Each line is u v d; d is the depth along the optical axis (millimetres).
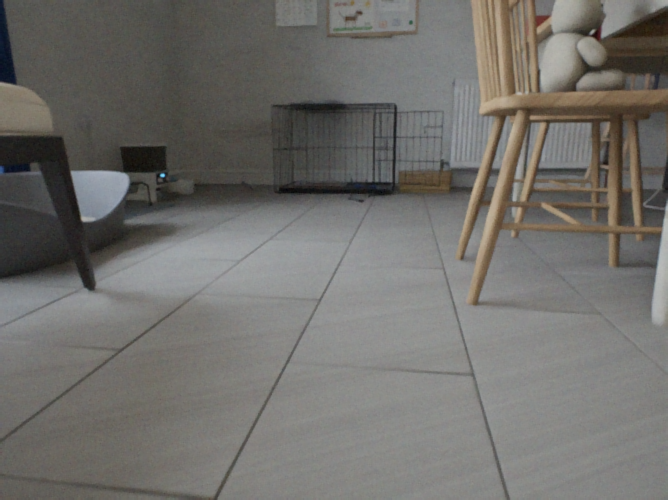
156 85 3170
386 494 479
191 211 2315
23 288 1140
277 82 3381
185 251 1501
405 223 1970
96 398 658
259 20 3298
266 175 3542
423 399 653
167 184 2784
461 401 648
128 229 1865
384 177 3408
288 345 823
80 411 627
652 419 604
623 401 645
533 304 1017
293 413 620
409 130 3319
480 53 1164
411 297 1067
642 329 885
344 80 3306
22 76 2068
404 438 568
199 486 491
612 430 582
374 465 522
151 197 2655
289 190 3022
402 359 769
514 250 1499
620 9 1111
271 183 3551
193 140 3583
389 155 3382
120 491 486
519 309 989
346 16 3192
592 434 574
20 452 546
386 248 1531
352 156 3425
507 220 2032
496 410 625
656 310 899
